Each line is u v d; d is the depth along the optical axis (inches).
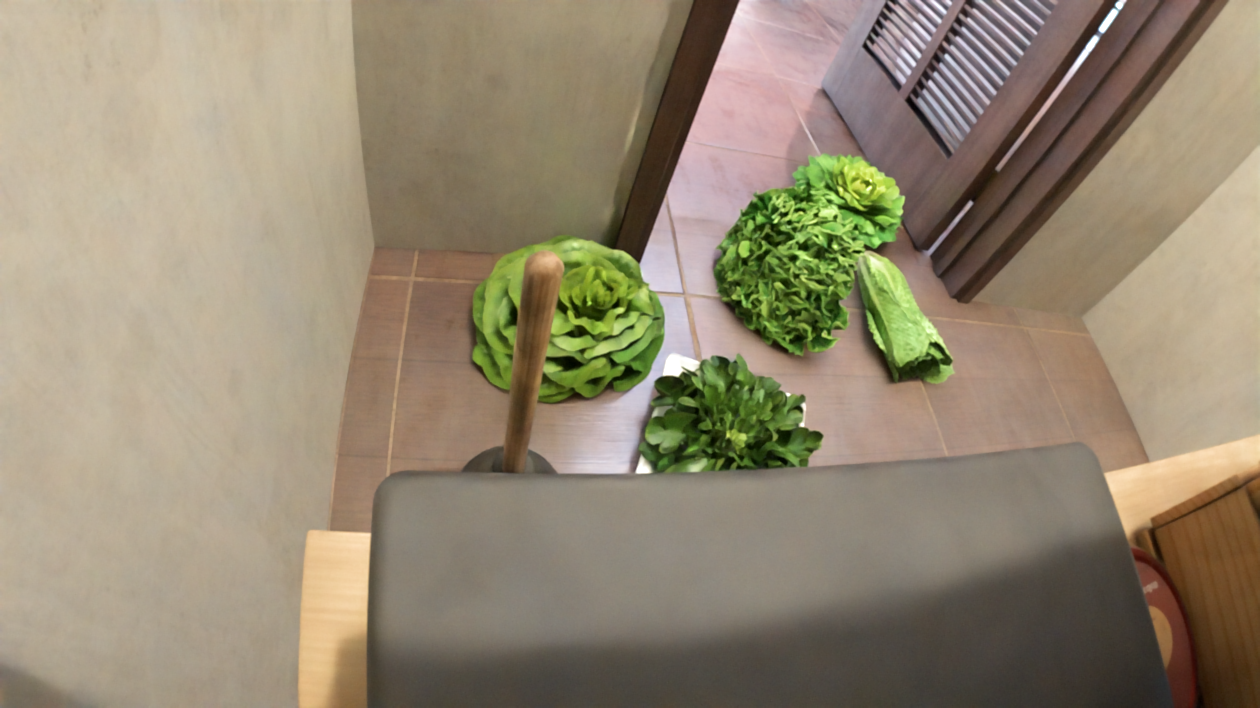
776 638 3.60
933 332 35.04
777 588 3.82
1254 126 26.97
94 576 6.54
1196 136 28.41
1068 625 4.12
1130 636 4.18
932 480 4.68
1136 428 42.26
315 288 20.91
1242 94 24.59
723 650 3.48
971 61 38.58
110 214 7.22
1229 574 8.16
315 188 19.57
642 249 35.33
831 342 34.13
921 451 33.73
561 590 3.47
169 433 9.79
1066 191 32.87
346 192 24.30
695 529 3.94
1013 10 33.57
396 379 27.84
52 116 5.21
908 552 4.22
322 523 22.01
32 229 5.22
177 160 9.32
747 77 56.66
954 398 37.23
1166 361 39.36
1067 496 5.03
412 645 3.02
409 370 28.27
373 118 24.72
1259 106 25.26
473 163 28.17
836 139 53.78
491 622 3.24
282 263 16.87
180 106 8.99
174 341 10.03
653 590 3.62
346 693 6.13
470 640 3.14
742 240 36.09
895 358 35.21
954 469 4.80
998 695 3.61
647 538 3.82
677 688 3.26
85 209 6.46
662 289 35.77
